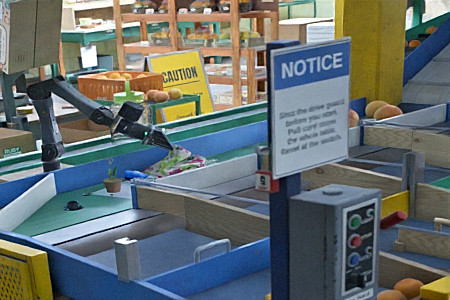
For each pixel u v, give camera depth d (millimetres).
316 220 1617
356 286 1682
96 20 11622
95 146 4786
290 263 1703
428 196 2792
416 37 6275
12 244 2436
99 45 12353
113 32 11523
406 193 2814
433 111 3788
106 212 2921
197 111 6610
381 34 3918
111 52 12513
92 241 2695
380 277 2344
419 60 4236
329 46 1576
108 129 5445
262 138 3748
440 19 6377
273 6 8716
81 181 3238
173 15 9251
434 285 2056
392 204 2786
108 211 2931
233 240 2676
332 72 1603
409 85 4207
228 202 2994
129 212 2919
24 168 4052
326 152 1665
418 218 2849
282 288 1739
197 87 8005
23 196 2873
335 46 1586
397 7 3926
